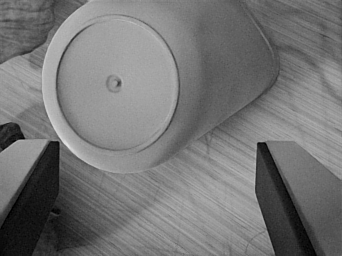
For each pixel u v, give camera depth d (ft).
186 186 0.713
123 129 0.392
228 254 0.693
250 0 0.689
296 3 0.670
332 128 0.653
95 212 0.757
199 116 0.384
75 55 0.407
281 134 0.673
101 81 0.399
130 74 0.392
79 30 0.404
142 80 0.388
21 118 0.802
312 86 0.661
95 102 0.401
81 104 0.404
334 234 0.213
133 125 0.390
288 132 0.670
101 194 0.755
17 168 0.264
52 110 0.413
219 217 0.697
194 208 0.709
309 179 0.260
